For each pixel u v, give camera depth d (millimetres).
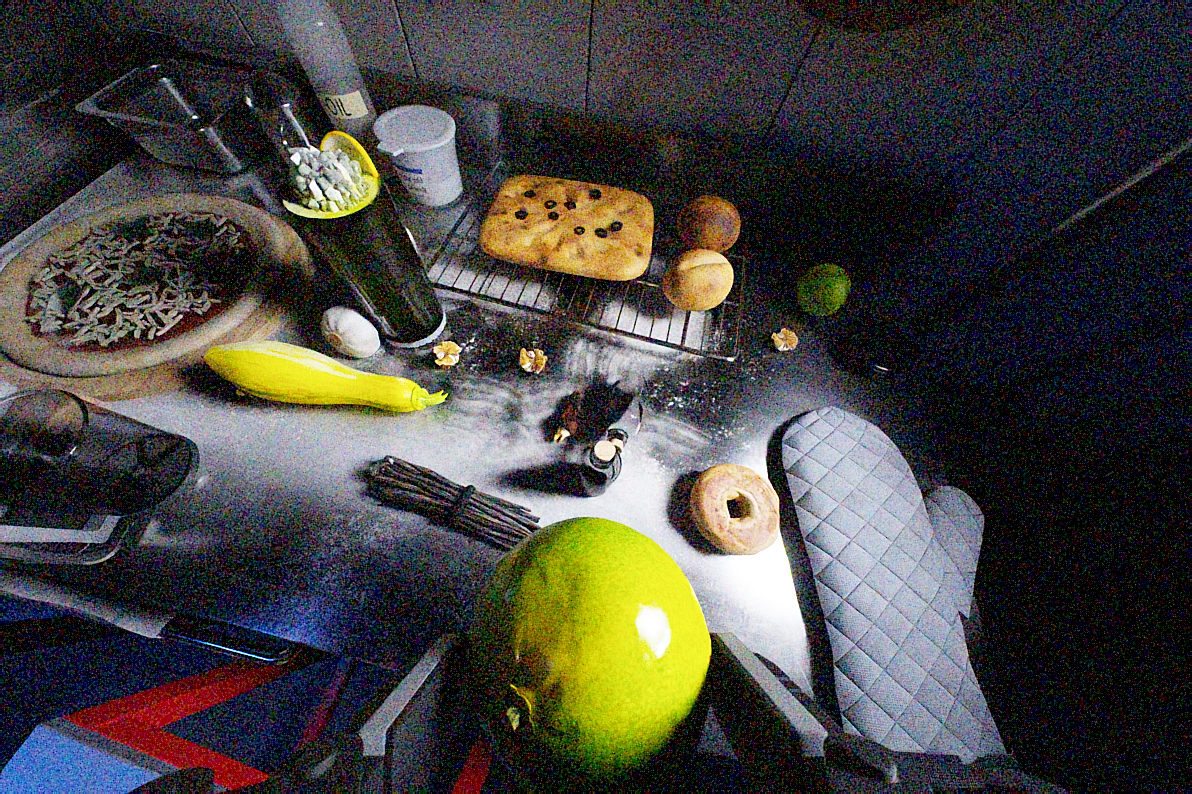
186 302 350
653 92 410
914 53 338
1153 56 309
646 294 422
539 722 63
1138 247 439
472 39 405
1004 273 451
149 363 323
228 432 320
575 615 67
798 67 366
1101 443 790
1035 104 350
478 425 338
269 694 918
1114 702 715
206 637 299
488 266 428
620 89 415
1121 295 495
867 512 294
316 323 376
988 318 574
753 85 385
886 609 265
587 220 392
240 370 276
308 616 264
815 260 471
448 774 876
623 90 415
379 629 263
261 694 917
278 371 281
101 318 342
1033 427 794
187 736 873
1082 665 769
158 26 452
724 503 291
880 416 373
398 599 273
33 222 426
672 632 70
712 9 342
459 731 911
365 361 360
